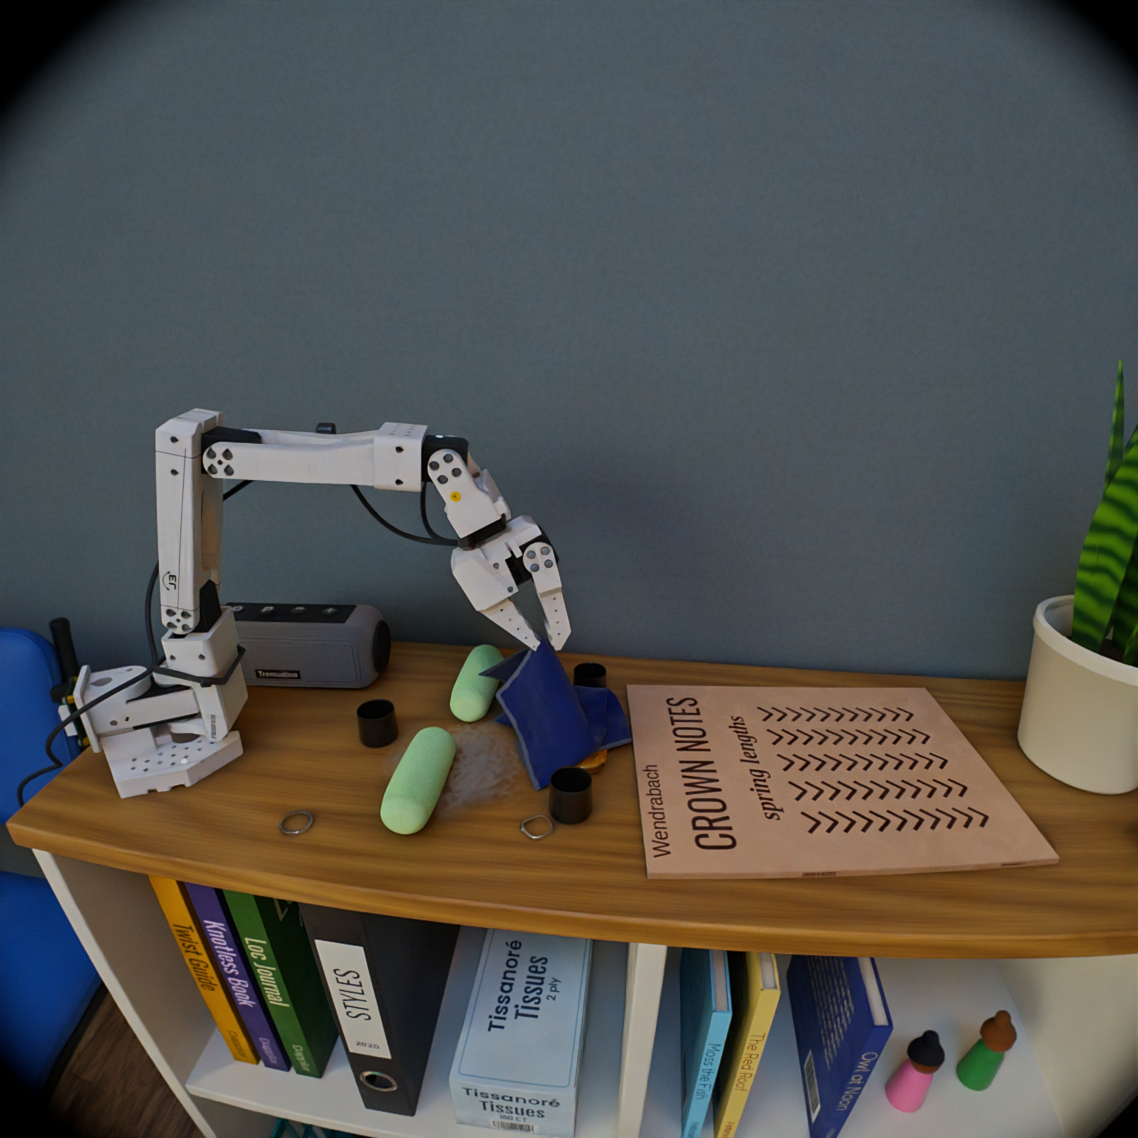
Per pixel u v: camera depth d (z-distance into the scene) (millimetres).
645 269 519
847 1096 489
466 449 417
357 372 574
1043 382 520
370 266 537
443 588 654
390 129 491
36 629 732
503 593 451
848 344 527
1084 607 468
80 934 460
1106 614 450
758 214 494
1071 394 521
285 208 522
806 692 581
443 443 414
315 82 480
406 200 513
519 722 502
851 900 381
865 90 449
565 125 481
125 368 591
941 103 446
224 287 553
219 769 473
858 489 574
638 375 553
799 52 444
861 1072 473
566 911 374
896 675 620
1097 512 441
